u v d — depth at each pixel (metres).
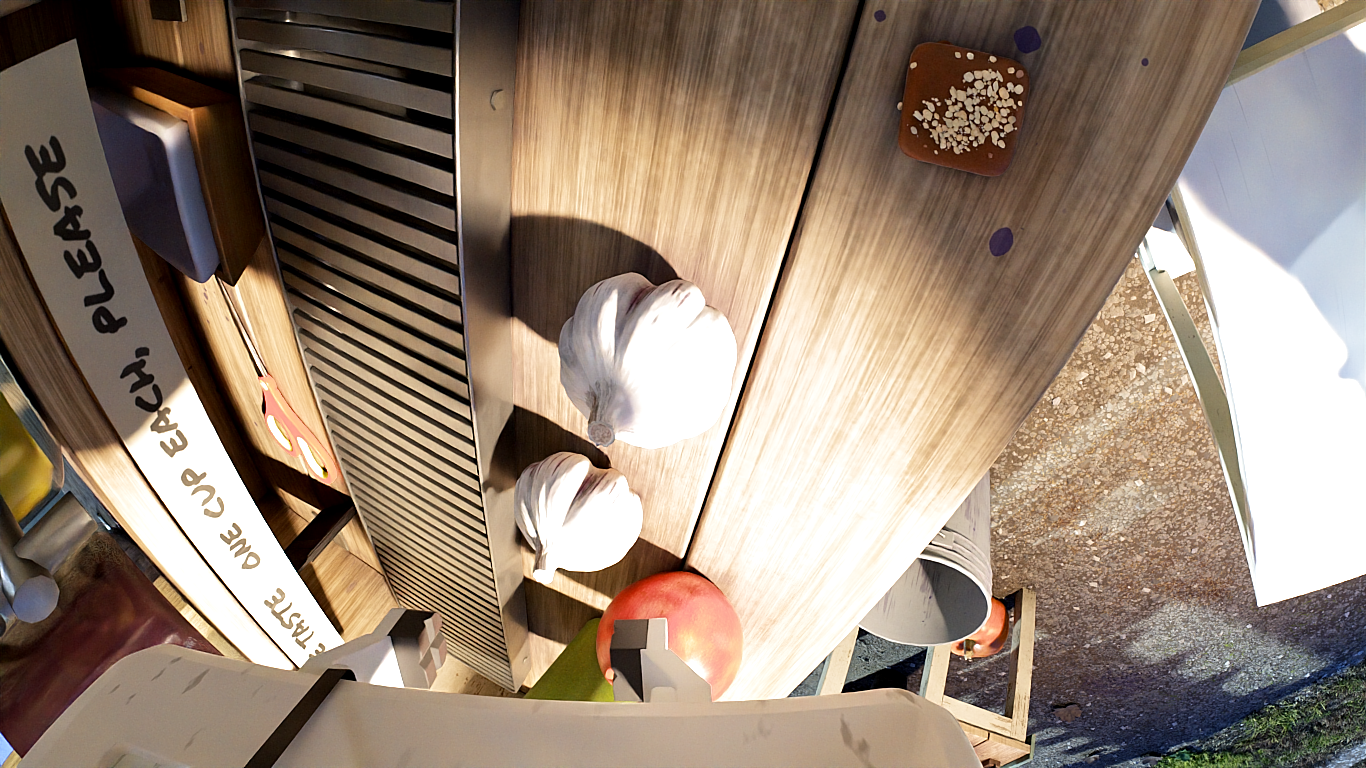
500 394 0.253
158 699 0.096
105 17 0.237
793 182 0.161
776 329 0.193
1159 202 0.120
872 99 0.139
